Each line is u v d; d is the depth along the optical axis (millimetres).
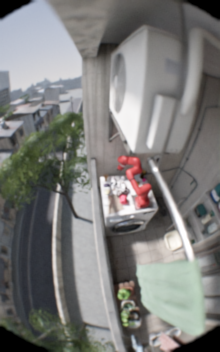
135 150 495
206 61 359
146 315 718
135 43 241
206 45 156
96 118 1116
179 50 189
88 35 208
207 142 1101
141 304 913
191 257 188
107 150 1413
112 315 353
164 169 1793
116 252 1621
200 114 1104
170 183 2080
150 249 1634
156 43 184
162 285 266
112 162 1554
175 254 1509
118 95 593
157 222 1986
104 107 1044
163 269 288
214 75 560
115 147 1397
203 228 1037
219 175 956
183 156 1643
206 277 760
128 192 1429
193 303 90
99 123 1160
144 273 445
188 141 1444
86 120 1115
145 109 370
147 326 506
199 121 1160
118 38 445
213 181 1058
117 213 1235
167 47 190
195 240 1225
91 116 1093
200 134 1200
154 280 342
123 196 1304
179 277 190
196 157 1350
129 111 477
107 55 665
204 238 942
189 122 366
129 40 271
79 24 116
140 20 164
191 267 169
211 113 913
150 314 721
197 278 138
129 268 1419
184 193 1664
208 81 742
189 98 272
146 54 222
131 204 1314
